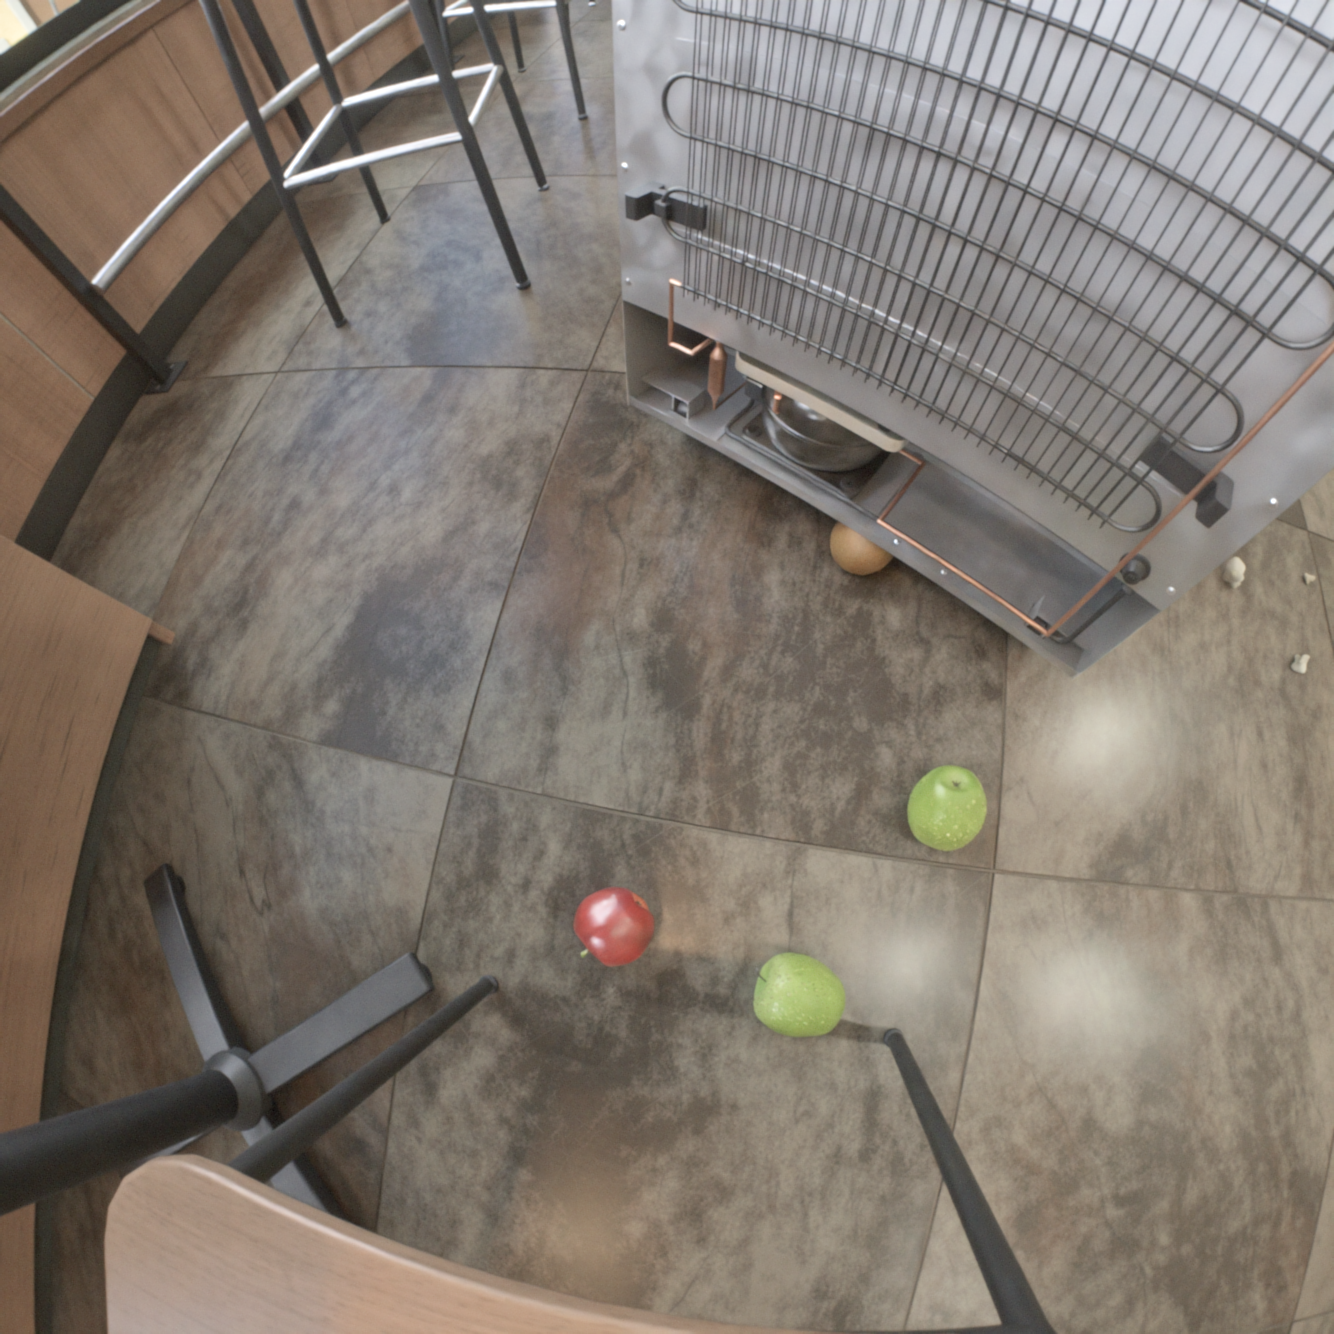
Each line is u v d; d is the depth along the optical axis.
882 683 0.674
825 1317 0.469
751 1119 0.542
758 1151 0.531
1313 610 0.704
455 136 0.622
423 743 0.658
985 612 0.601
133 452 0.817
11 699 0.450
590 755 0.653
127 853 0.613
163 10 0.537
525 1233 0.500
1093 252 0.283
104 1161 0.297
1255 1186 0.479
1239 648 0.685
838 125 0.307
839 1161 0.526
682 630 0.694
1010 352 0.351
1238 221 0.215
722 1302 0.477
